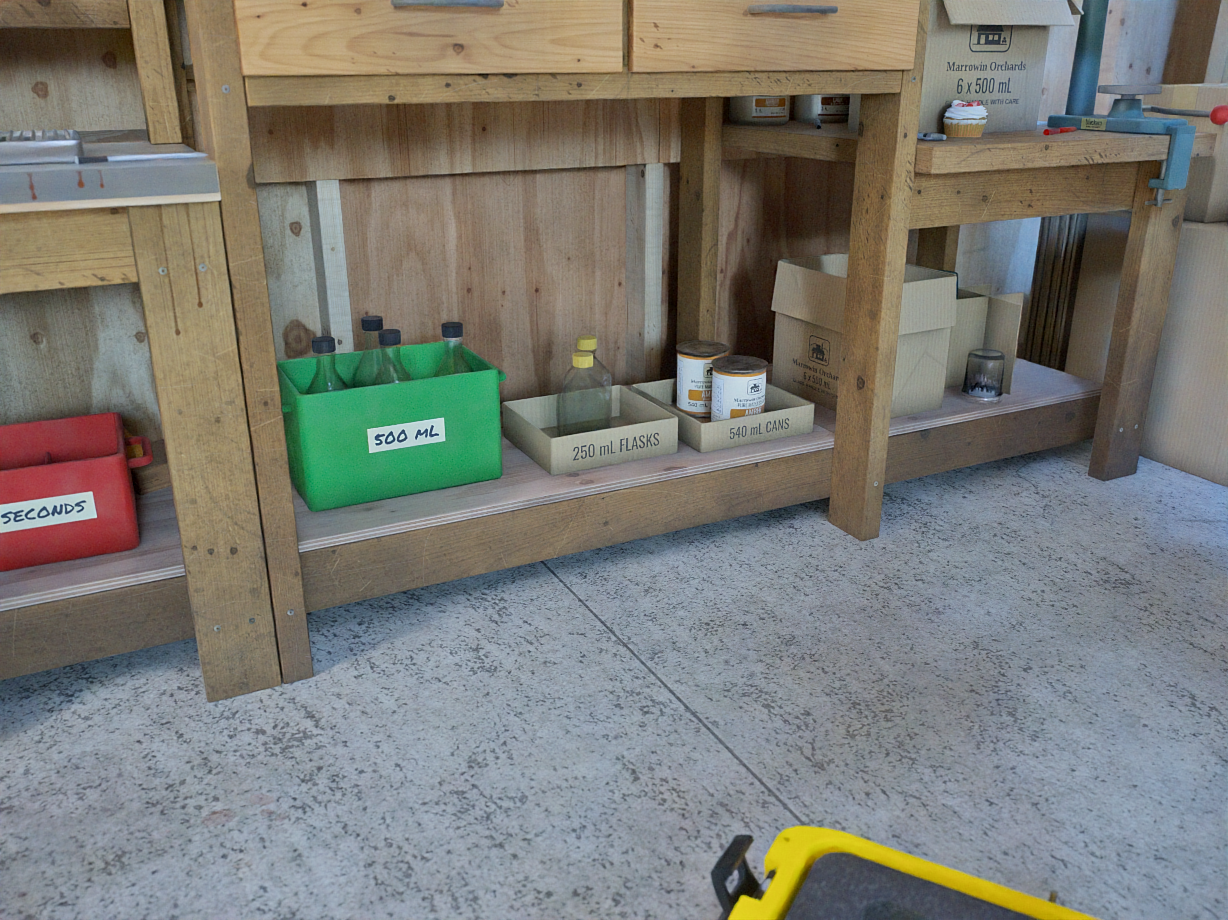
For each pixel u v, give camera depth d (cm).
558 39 121.1
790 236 232.7
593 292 215.0
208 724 125.4
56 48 152.0
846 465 172.1
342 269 181.9
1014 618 148.6
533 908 98.2
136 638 131.8
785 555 167.5
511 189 200.2
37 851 105.4
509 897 99.5
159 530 141.0
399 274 195.6
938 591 156.1
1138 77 265.5
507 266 204.8
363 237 190.4
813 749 120.6
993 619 148.4
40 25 122.6
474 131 183.3
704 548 169.9
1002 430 192.2
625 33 126.4
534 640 143.3
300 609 130.8
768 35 133.2
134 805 111.8
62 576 128.6
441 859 104.2
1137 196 180.2
